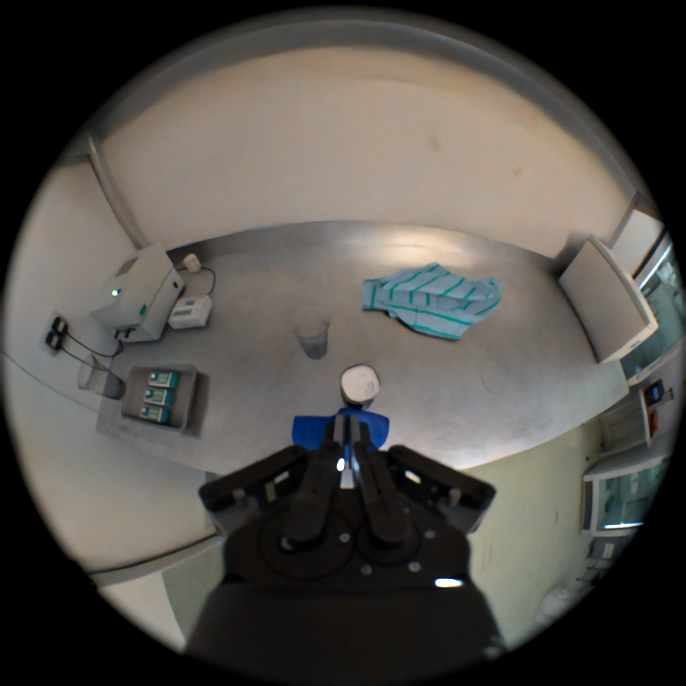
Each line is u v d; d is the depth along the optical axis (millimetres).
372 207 539
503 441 331
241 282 539
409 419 365
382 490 67
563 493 799
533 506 821
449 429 352
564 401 357
